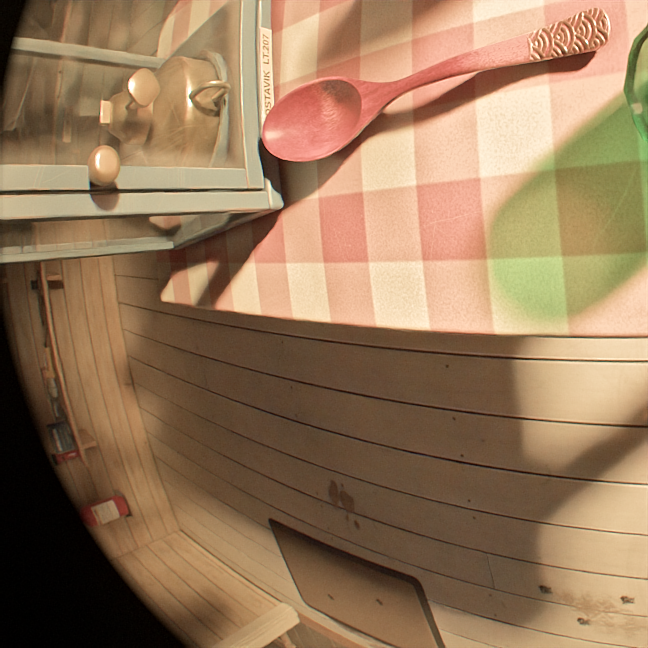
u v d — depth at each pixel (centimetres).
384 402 119.0
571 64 21.4
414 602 120.1
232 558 160.3
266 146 24.5
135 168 17.5
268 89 26.5
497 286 22.7
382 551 123.8
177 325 155.9
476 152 22.9
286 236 27.2
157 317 163.0
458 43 23.2
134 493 161.0
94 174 14.0
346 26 25.5
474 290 23.1
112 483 150.1
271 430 136.8
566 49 21.0
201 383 151.6
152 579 130.9
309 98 25.1
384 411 119.2
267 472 140.1
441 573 116.9
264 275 28.1
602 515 101.5
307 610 143.0
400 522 120.2
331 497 128.9
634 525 99.3
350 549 128.7
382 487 121.4
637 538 99.1
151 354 168.3
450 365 112.0
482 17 22.8
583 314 21.5
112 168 14.8
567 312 21.7
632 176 20.7
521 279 22.3
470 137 23.0
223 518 157.6
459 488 112.9
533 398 105.7
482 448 110.2
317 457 129.6
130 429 172.1
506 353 107.4
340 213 25.7
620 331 21.0
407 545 120.1
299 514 136.0
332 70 25.8
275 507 141.3
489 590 112.2
